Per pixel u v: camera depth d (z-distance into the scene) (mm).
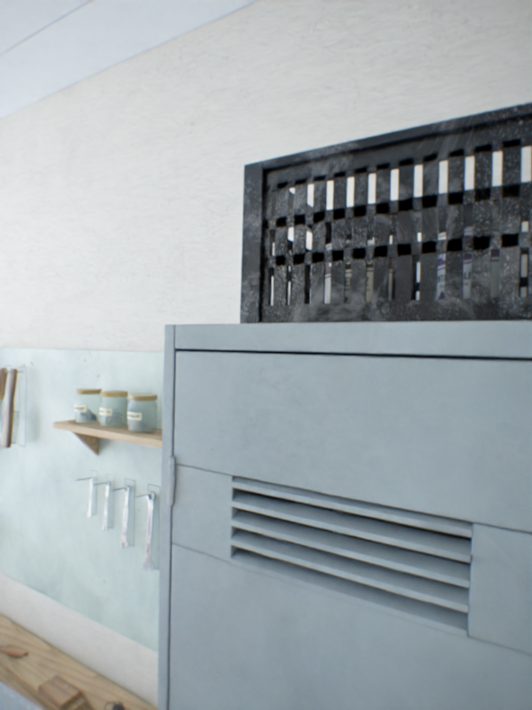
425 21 836
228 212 1069
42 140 1458
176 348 549
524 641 353
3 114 1561
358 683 424
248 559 494
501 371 364
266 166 573
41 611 1450
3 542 1534
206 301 1102
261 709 480
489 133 447
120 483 1230
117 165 1270
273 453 474
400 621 404
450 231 466
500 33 770
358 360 427
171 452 548
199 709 524
